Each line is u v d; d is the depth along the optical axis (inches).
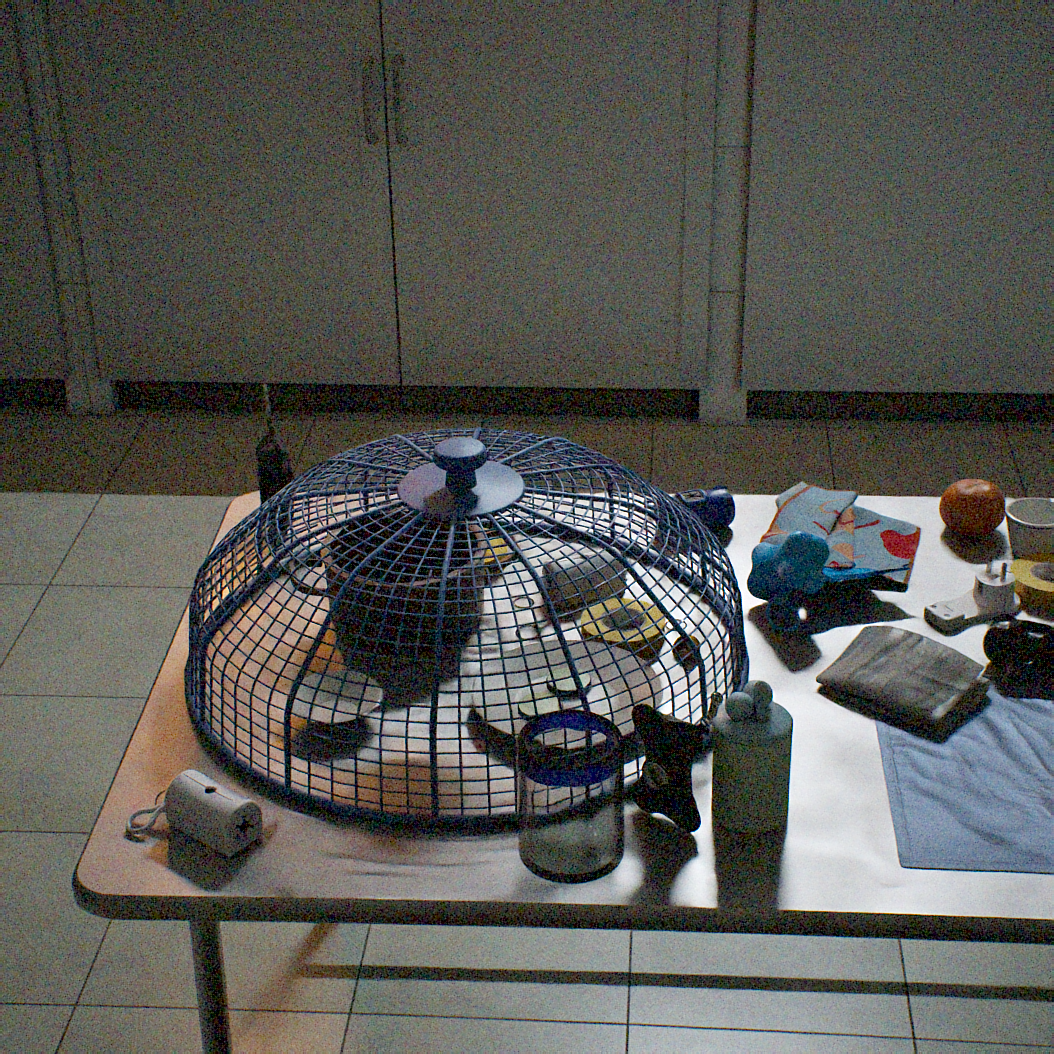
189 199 128.87
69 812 96.48
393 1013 83.46
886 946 86.71
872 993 84.10
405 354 132.64
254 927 88.54
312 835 60.94
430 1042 81.90
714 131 124.23
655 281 129.08
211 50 124.02
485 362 132.57
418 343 132.18
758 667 69.00
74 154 127.70
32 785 98.54
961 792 62.31
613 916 57.75
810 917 57.34
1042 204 124.71
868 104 122.47
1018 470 127.21
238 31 123.31
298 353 133.57
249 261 130.62
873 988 84.37
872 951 86.43
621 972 85.43
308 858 59.94
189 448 132.42
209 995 62.68
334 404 136.79
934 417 133.79
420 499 65.65
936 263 127.07
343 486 127.01
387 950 86.97
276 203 128.52
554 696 60.57
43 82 126.15
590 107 123.85
